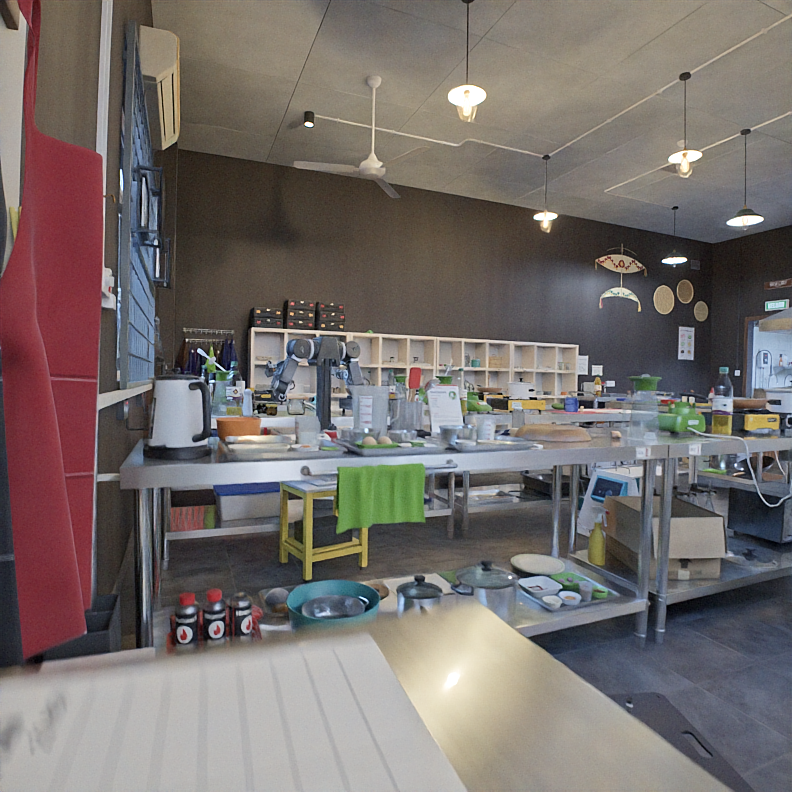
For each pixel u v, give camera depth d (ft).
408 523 11.963
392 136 18.692
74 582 2.519
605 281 28.281
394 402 6.588
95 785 0.460
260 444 4.732
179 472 4.135
